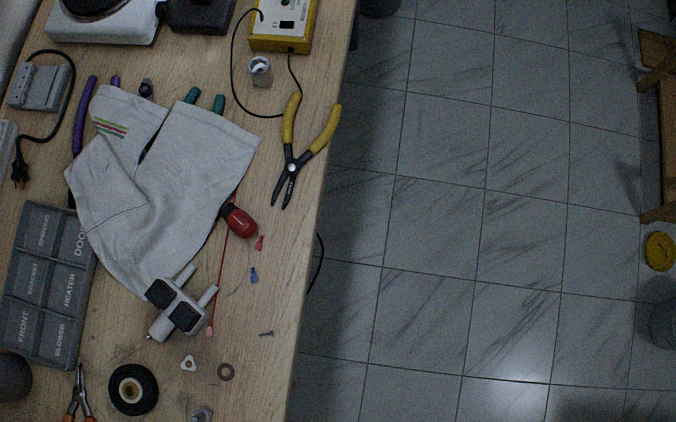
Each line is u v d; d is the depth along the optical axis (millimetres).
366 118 1718
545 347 1548
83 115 747
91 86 756
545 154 1685
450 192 1660
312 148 726
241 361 677
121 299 696
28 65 750
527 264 1607
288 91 760
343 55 772
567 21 1802
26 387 650
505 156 1685
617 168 1672
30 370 668
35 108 748
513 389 1522
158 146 724
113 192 716
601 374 1523
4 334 679
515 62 1761
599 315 1565
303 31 735
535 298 1583
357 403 1523
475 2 1817
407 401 1522
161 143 726
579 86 1740
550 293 1585
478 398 1519
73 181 712
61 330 683
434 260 1614
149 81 763
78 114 744
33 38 796
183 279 684
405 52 1770
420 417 1511
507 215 1642
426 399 1522
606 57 1768
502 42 1779
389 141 1699
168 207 697
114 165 717
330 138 746
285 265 705
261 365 676
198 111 737
